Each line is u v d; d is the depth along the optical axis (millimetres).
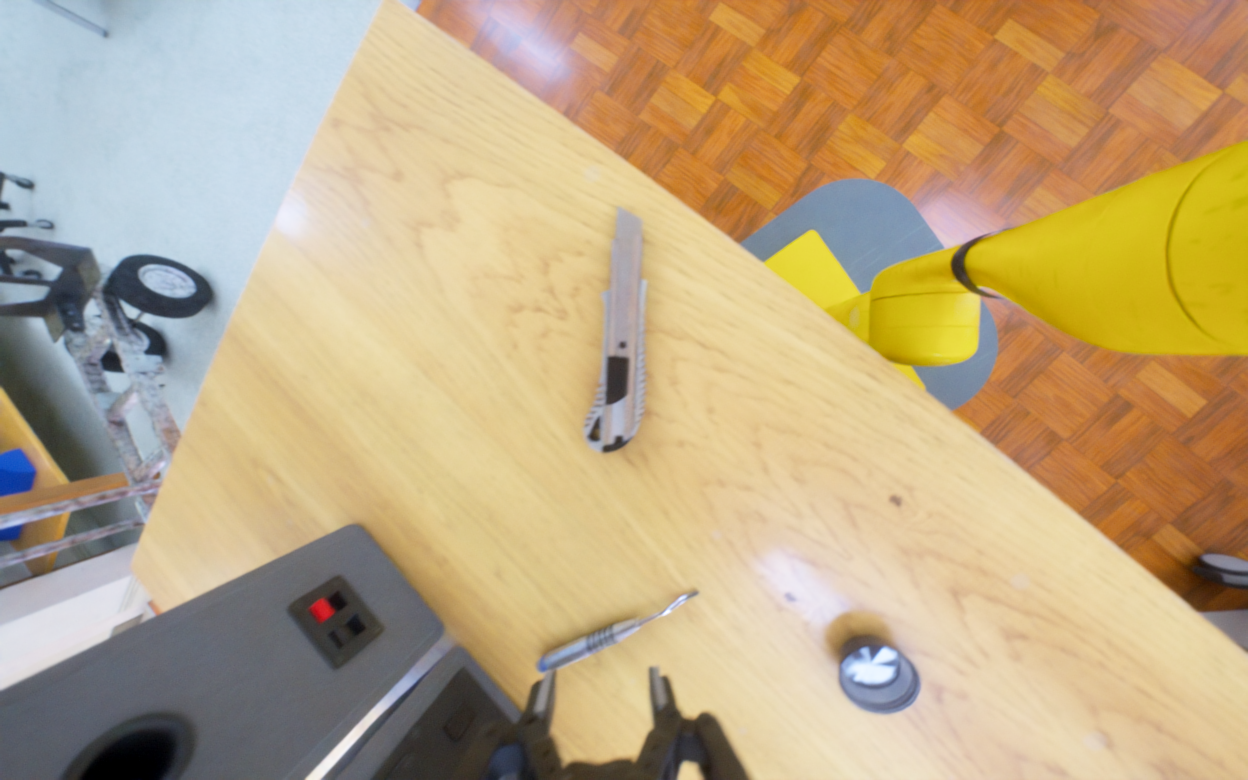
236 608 226
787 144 895
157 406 1164
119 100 1447
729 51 904
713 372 245
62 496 1320
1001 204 804
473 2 1046
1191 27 695
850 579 236
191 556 395
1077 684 211
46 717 153
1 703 147
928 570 225
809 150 885
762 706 258
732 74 908
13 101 1636
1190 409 755
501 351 279
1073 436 811
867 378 224
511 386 280
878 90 838
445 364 291
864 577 234
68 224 1603
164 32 1352
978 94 793
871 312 369
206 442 370
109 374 1621
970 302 311
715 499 252
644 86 959
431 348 293
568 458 274
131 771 185
